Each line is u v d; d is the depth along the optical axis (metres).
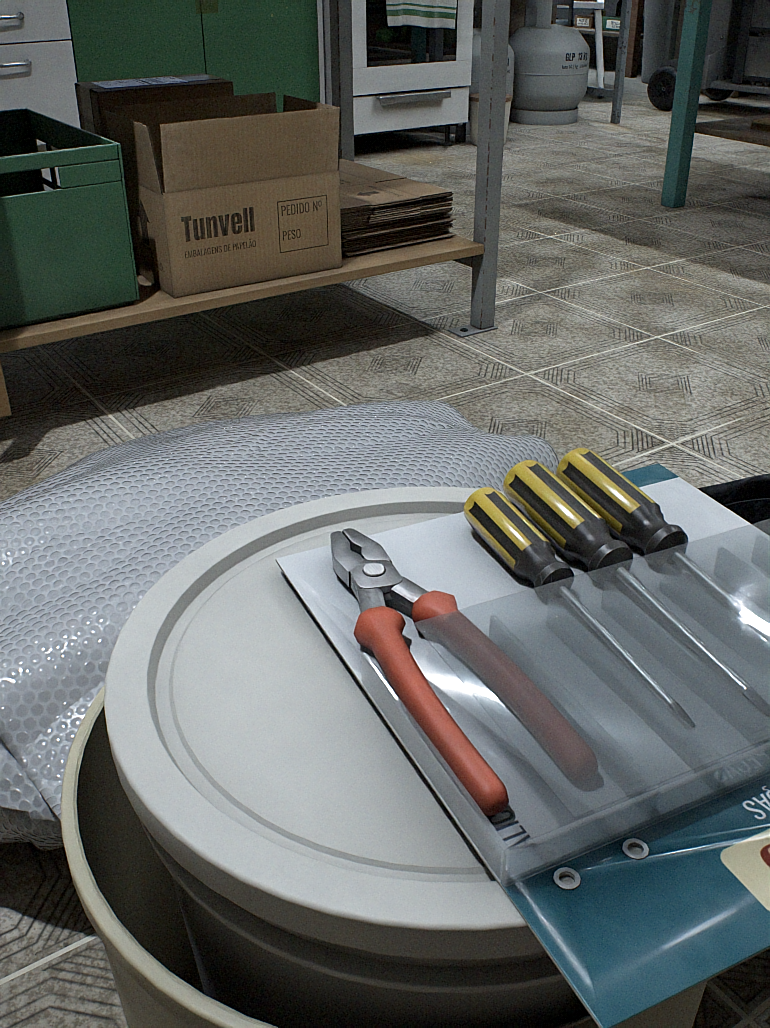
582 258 2.334
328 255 1.653
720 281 2.182
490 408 1.587
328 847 0.367
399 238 1.784
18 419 1.555
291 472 0.937
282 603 0.504
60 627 0.752
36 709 0.715
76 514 0.868
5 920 0.756
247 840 0.362
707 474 1.391
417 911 0.336
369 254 1.750
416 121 3.423
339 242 1.654
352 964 0.362
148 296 1.548
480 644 0.436
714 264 2.297
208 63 3.031
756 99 4.806
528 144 3.656
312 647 0.473
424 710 0.401
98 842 0.525
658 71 4.373
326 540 0.557
